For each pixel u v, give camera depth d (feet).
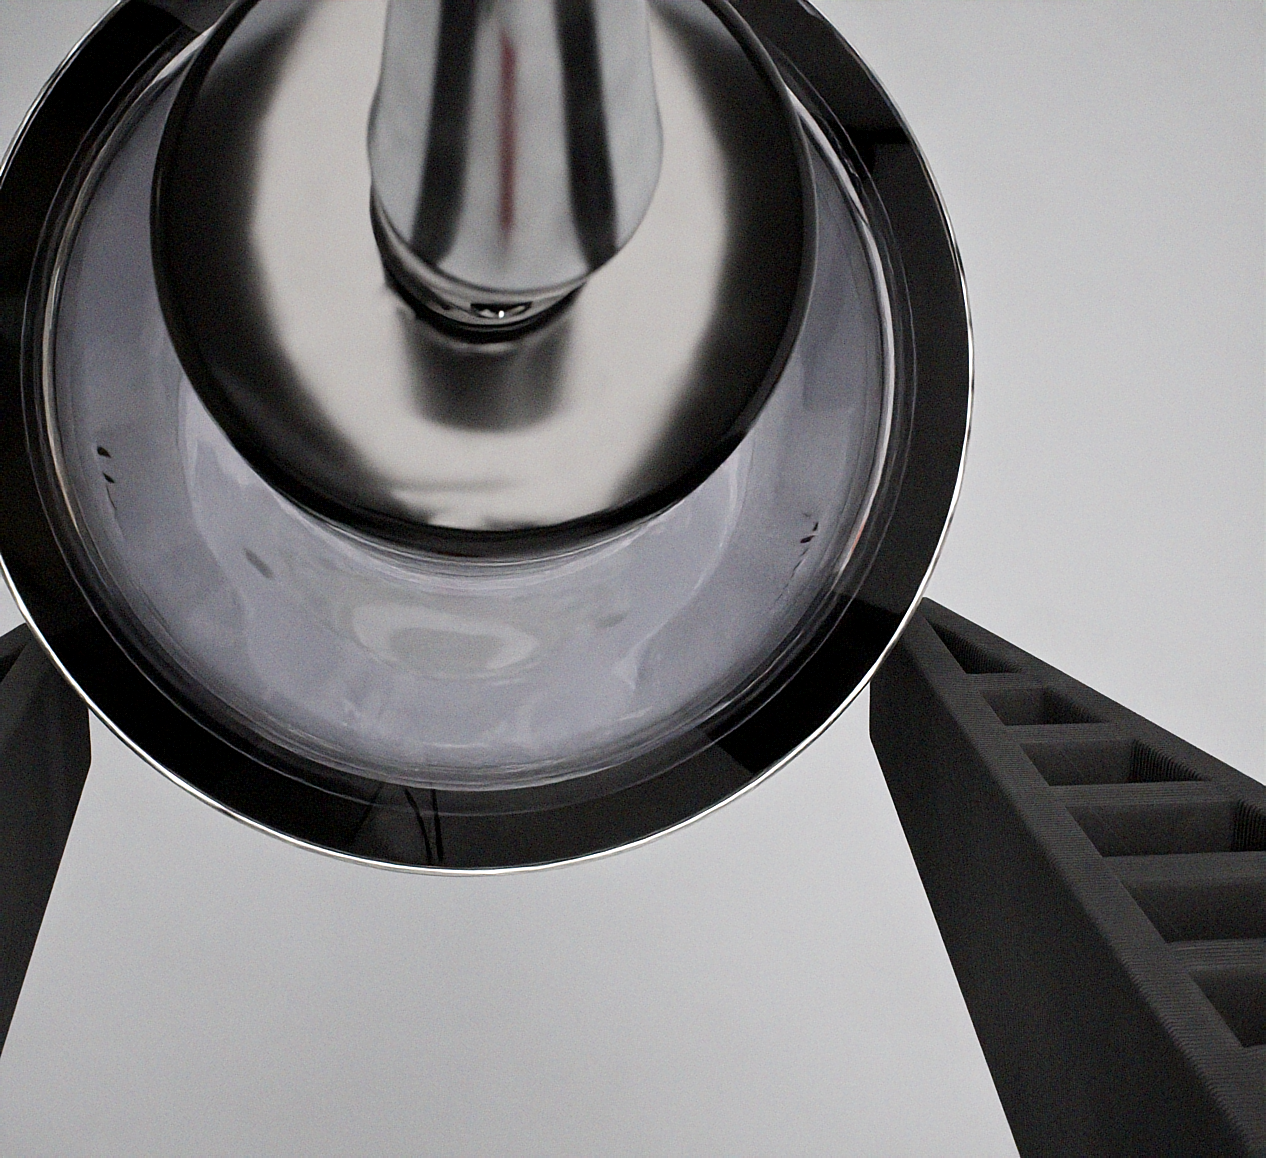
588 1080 1.649
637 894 1.712
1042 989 0.435
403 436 0.356
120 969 1.657
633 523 0.361
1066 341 1.953
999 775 0.474
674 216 0.361
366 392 0.356
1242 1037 0.385
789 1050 1.669
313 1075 1.635
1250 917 0.423
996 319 1.957
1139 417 1.926
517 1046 1.655
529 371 0.358
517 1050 1.654
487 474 0.357
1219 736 1.804
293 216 0.356
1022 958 0.451
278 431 0.355
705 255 0.361
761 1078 1.659
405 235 0.251
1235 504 1.897
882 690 0.601
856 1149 1.642
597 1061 1.655
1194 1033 0.355
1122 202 2.020
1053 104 2.061
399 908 1.693
